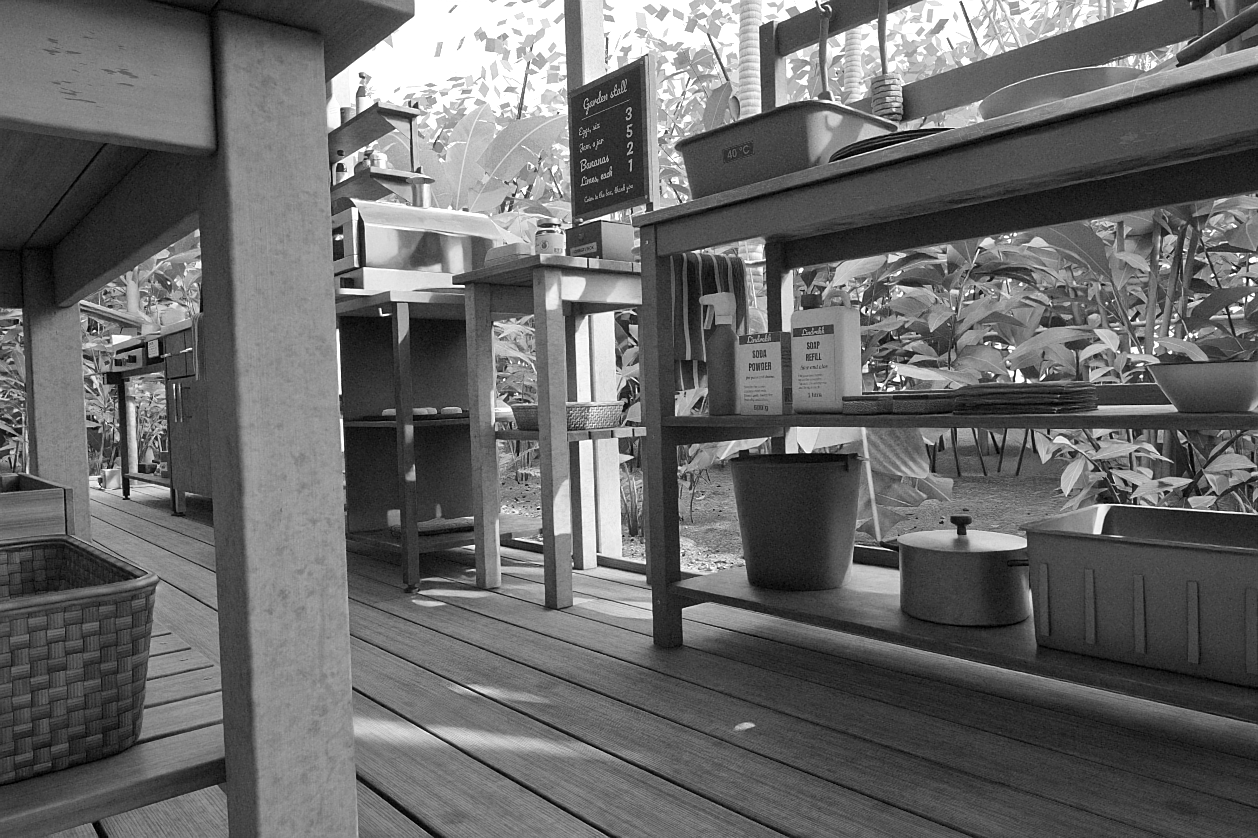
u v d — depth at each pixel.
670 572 1.718
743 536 1.679
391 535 2.519
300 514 0.587
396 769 1.194
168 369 4.051
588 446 2.523
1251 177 1.283
